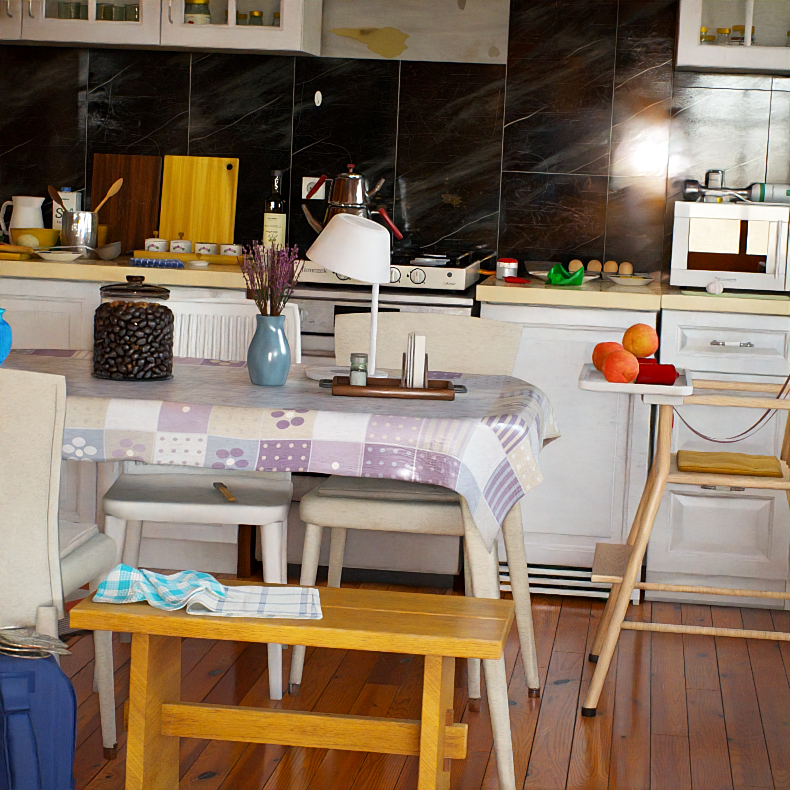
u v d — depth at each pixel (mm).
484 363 4990
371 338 4504
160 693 3649
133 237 6379
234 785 4004
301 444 3878
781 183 6160
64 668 4827
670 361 5696
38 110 6429
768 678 5026
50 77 6411
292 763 4163
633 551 4616
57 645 3226
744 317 5655
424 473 3862
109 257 6089
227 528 5902
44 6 6050
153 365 4349
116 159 6396
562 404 5734
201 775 4058
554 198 6254
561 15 6185
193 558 5981
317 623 3484
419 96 6270
